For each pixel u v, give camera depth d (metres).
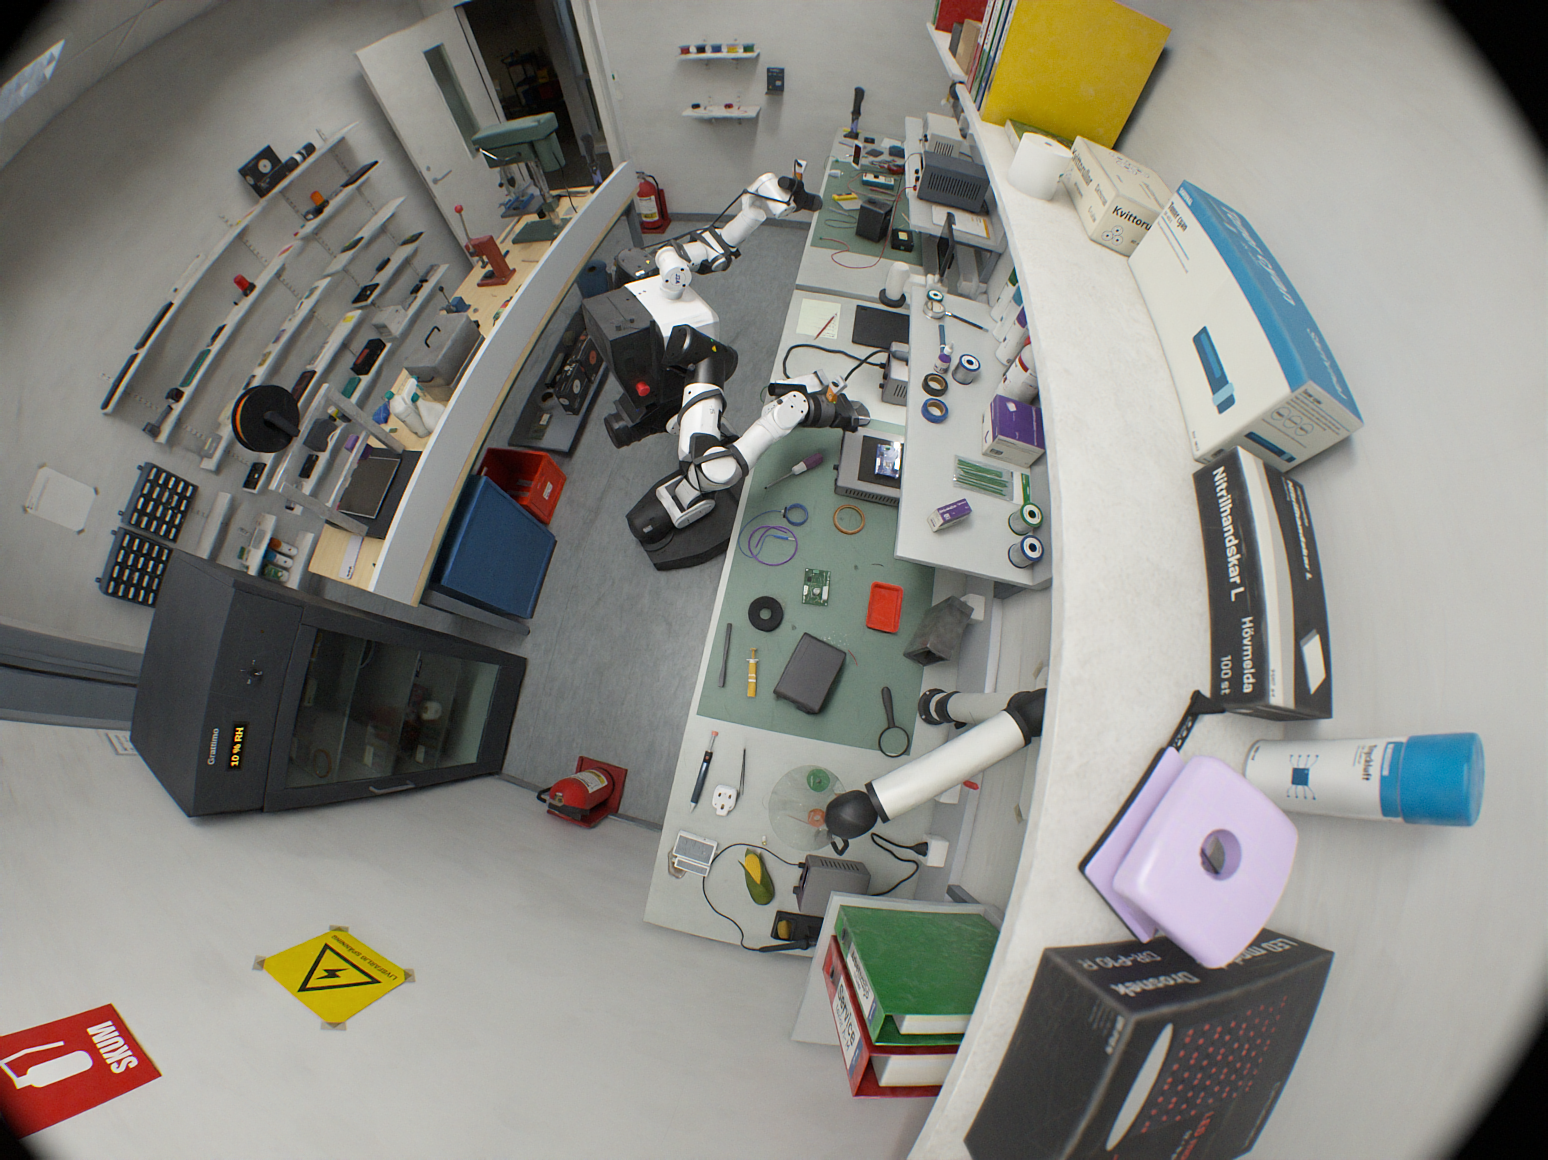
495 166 1.294
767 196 0.902
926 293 1.035
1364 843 0.129
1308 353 0.184
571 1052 0.472
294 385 1.716
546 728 1.971
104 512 0.815
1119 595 0.287
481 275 1.653
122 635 0.954
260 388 0.737
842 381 0.971
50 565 0.575
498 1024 0.479
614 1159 0.287
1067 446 0.324
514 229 1.757
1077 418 0.332
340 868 0.695
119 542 0.870
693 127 2.159
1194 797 0.193
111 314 0.600
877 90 1.700
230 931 0.345
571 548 2.210
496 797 1.585
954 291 1.493
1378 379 0.151
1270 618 0.214
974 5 0.744
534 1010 0.545
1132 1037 0.120
